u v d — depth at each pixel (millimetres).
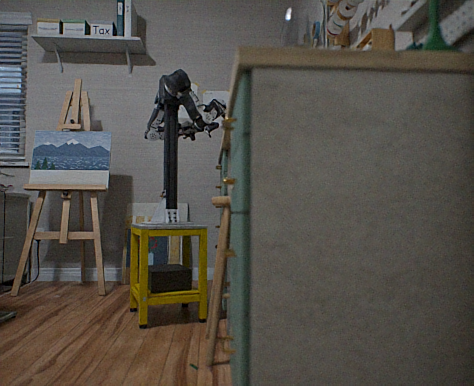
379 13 1606
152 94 3188
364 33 1761
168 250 3046
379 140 781
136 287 2083
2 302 2369
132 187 3155
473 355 780
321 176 772
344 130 777
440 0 1098
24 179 3103
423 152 786
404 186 782
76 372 1357
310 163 771
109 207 3138
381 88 785
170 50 3209
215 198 1539
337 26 1830
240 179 817
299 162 770
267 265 759
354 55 773
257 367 752
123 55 3183
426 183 785
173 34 3214
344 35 1946
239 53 759
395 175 781
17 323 1936
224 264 1474
